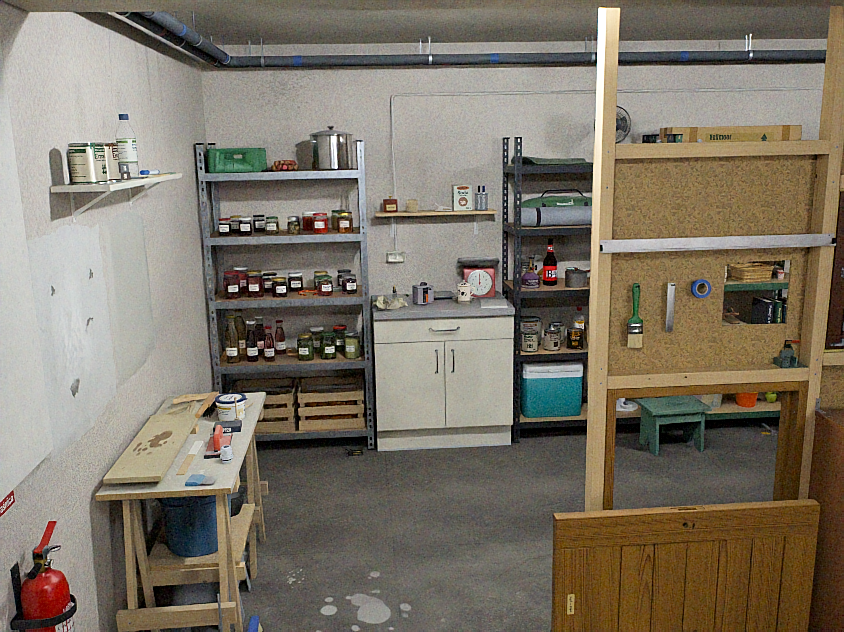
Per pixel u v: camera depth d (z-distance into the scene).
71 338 2.377
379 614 3.067
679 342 2.701
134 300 3.050
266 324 4.927
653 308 2.667
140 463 2.617
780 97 4.874
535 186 4.873
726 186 2.596
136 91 3.205
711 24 4.106
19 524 1.991
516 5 2.210
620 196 2.575
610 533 2.453
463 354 4.536
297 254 4.848
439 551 3.530
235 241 4.380
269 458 4.617
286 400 4.624
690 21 3.985
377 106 4.694
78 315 2.441
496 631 2.946
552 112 4.783
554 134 4.813
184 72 4.127
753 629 2.578
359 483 4.253
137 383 3.068
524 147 4.816
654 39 4.685
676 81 4.802
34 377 2.006
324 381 4.973
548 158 4.842
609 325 2.668
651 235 2.611
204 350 4.381
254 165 4.309
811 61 4.841
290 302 4.479
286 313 4.922
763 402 5.021
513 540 3.614
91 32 2.679
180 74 4.030
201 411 3.059
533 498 4.034
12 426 1.871
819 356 2.678
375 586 3.261
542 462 4.482
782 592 2.549
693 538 2.480
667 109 4.835
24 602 1.925
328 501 4.046
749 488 4.099
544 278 4.729
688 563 2.505
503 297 4.772
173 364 3.658
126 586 2.839
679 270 2.645
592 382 2.654
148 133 3.366
